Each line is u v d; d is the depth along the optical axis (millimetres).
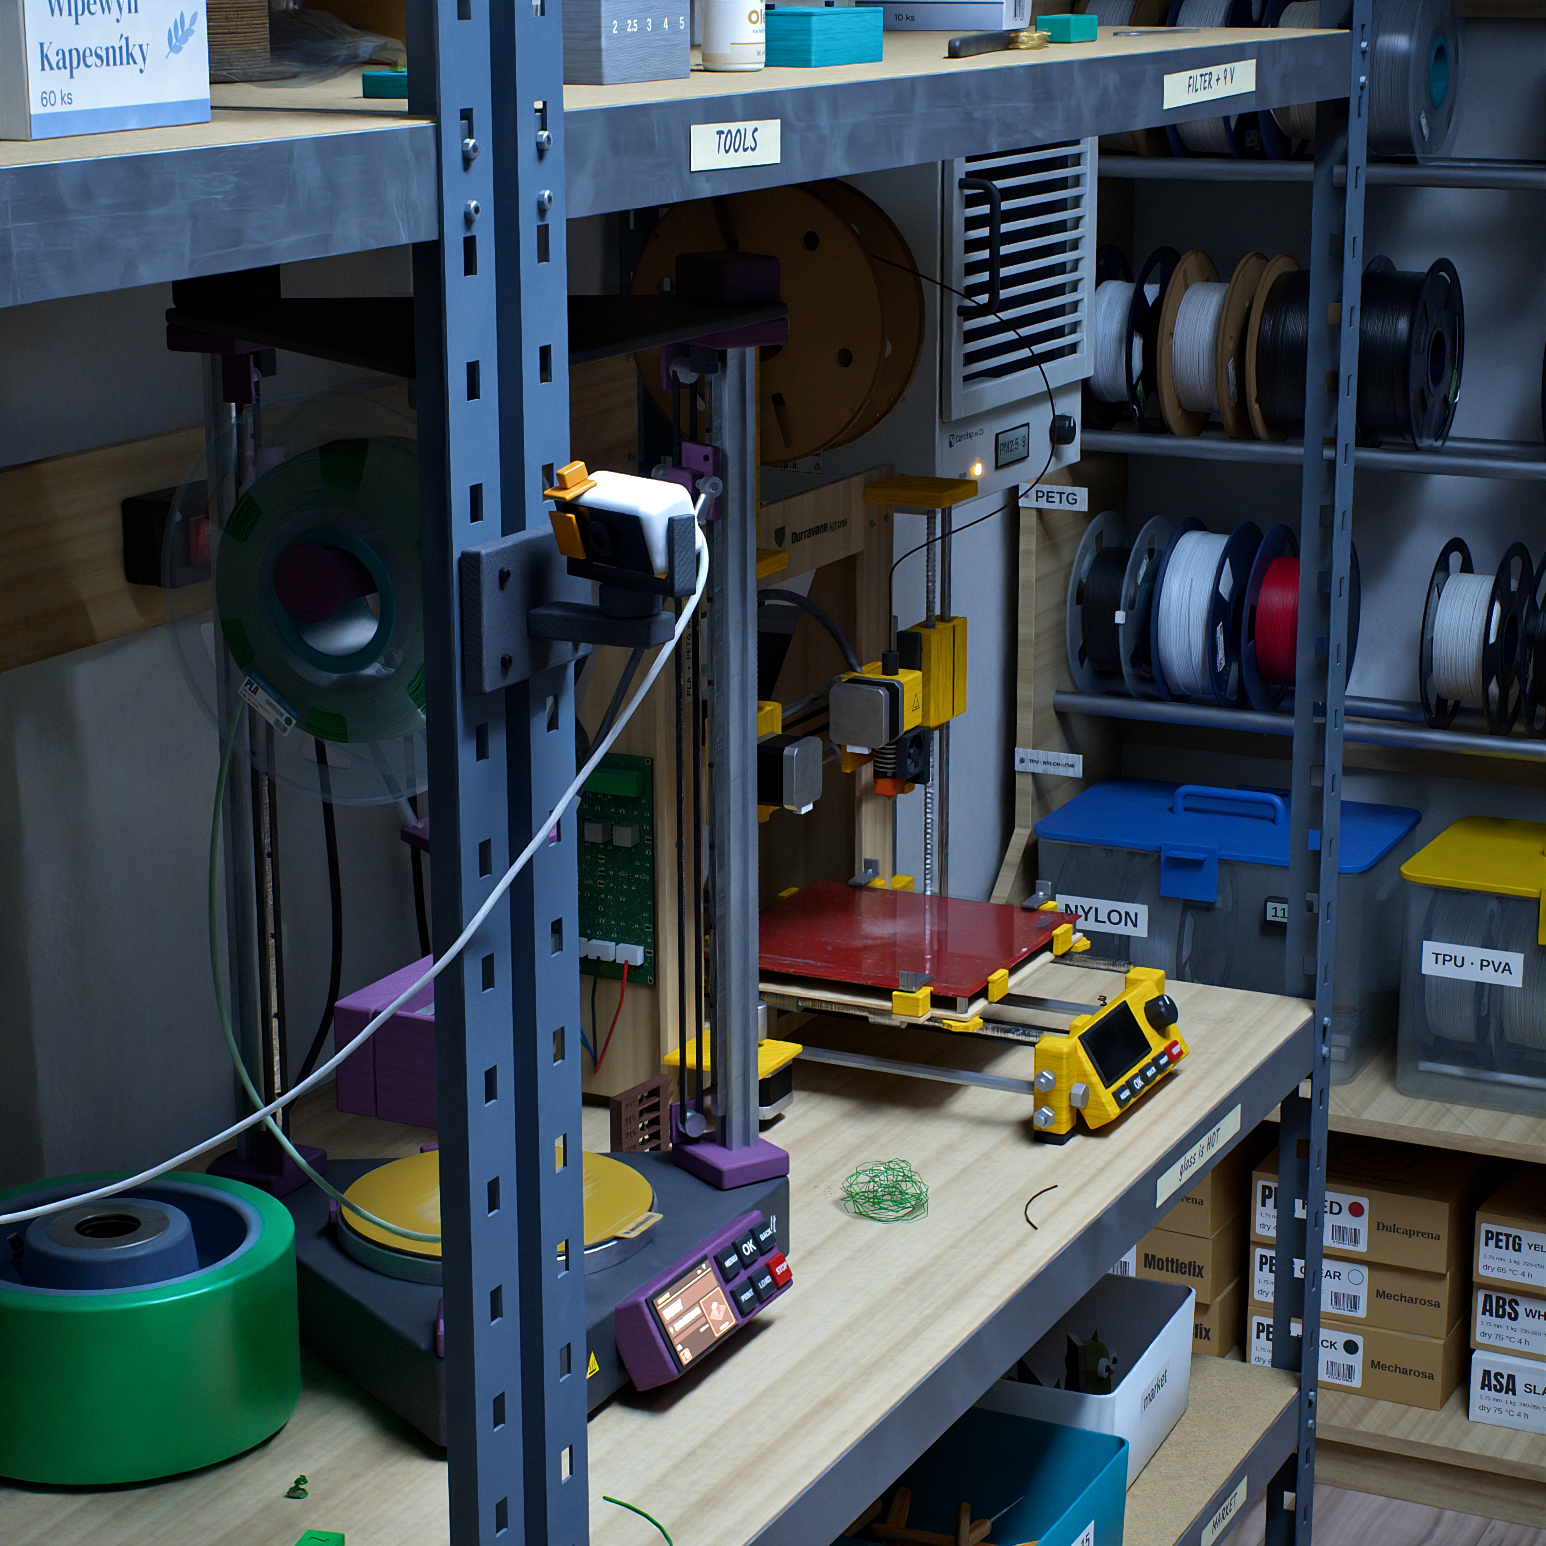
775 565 2216
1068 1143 2281
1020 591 3474
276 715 1625
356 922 2456
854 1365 1931
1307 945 2579
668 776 2252
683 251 2315
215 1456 1795
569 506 1368
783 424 2382
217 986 1795
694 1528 1735
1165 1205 2274
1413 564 3564
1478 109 3427
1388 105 3242
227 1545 1719
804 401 2300
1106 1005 2376
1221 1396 2617
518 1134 1473
